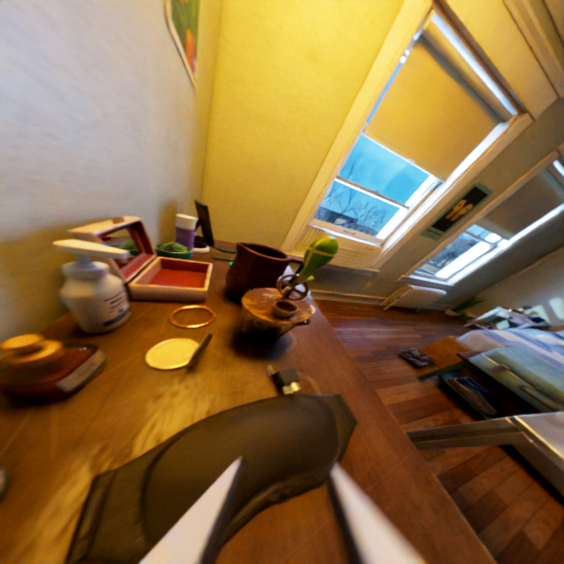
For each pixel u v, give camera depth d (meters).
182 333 0.278
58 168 0.214
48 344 0.148
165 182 0.522
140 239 0.370
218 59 0.709
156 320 0.287
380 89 0.853
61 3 0.177
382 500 0.165
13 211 0.181
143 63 0.311
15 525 0.109
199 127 0.707
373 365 1.320
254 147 0.940
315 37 0.714
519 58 0.864
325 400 0.234
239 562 0.118
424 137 1.088
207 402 0.199
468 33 0.772
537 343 1.459
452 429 0.357
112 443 0.151
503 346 1.242
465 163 1.251
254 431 0.177
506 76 0.901
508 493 0.789
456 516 0.169
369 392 0.273
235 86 0.770
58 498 0.121
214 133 0.869
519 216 1.784
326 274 1.836
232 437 0.168
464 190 1.390
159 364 0.218
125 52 0.268
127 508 0.121
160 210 0.537
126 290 0.334
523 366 0.879
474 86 0.934
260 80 0.771
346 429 0.208
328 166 1.062
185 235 0.502
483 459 0.898
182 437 0.162
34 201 0.198
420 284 2.332
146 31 0.299
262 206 1.182
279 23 0.674
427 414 1.054
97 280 0.194
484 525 0.668
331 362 0.309
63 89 0.198
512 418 0.295
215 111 0.814
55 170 0.211
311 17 0.677
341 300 2.263
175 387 0.204
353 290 2.160
